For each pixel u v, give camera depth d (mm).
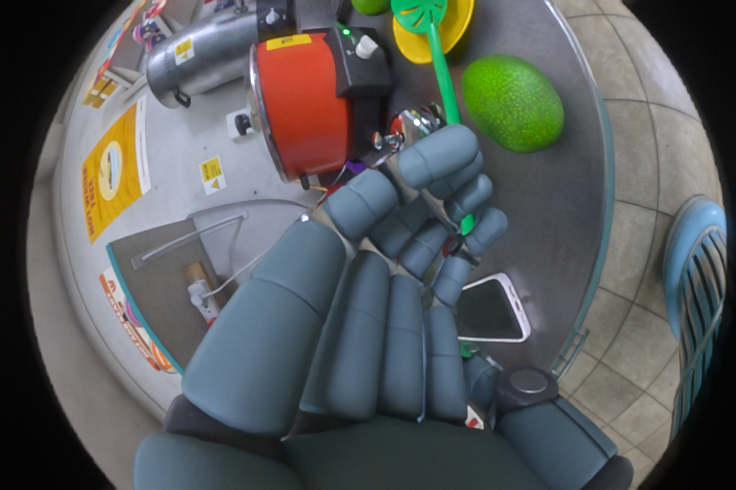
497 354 193
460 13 65
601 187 57
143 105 190
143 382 385
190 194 404
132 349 354
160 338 196
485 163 140
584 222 76
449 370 55
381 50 158
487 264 180
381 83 175
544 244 112
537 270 123
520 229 130
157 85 121
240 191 471
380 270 57
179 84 170
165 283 261
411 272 80
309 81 161
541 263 118
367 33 143
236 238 504
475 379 57
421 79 156
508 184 127
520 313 141
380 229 65
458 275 83
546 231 107
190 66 151
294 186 531
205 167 402
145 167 290
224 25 118
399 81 189
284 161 229
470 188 74
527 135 62
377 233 65
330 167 300
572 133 62
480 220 82
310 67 152
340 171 540
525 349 148
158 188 341
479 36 73
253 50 119
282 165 235
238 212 486
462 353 71
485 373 55
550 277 112
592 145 53
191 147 361
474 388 55
